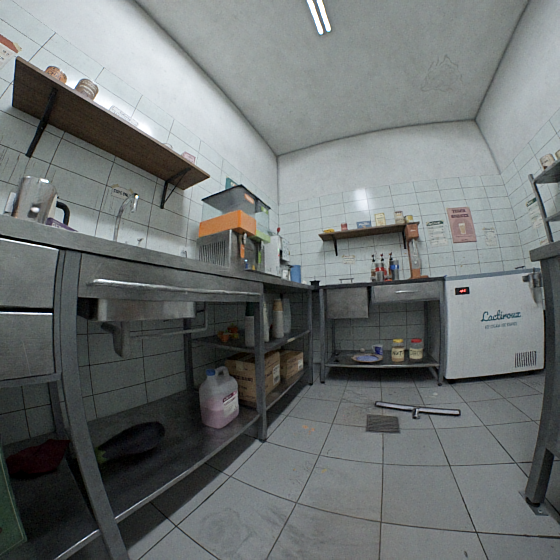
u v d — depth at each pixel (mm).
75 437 229
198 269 610
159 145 823
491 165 1519
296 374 1447
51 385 463
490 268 1504
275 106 1952
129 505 272
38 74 291
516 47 636
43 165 503
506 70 831
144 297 449
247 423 783
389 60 1228
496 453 427
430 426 772
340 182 2401
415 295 1390
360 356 1771
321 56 1305
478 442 529
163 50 972
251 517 406
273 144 2627
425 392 1162
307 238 2516
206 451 565
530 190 1072
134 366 871
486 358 1044
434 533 252
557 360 267
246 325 1095
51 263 248
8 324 171
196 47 1151
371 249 2148
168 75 1063
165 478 399
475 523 231
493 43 733
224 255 1123
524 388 743
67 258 287
